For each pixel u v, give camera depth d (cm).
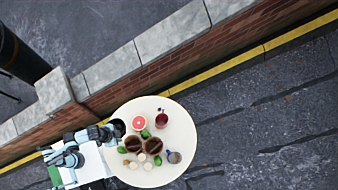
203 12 101.0
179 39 107.4
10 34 156.0
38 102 155.3
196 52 128.4
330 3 122.0
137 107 88.9
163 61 125.8
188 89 163.5
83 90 136.7
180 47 115.3
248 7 95.2
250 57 142.3
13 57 164.3
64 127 196.6
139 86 154.2
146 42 114.8
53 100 130.5
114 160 97.7
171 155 85.1
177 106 81.8
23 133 169.4
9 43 155.2
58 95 128.3
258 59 142.2
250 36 131.0
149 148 88.1
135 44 117.9
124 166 96.0
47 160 61.4
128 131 92.4
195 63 145.5
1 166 280.8
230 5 96.0
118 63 123.6
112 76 126.5
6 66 169.6
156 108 85.5
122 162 96.1
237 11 95.6
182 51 120.9
